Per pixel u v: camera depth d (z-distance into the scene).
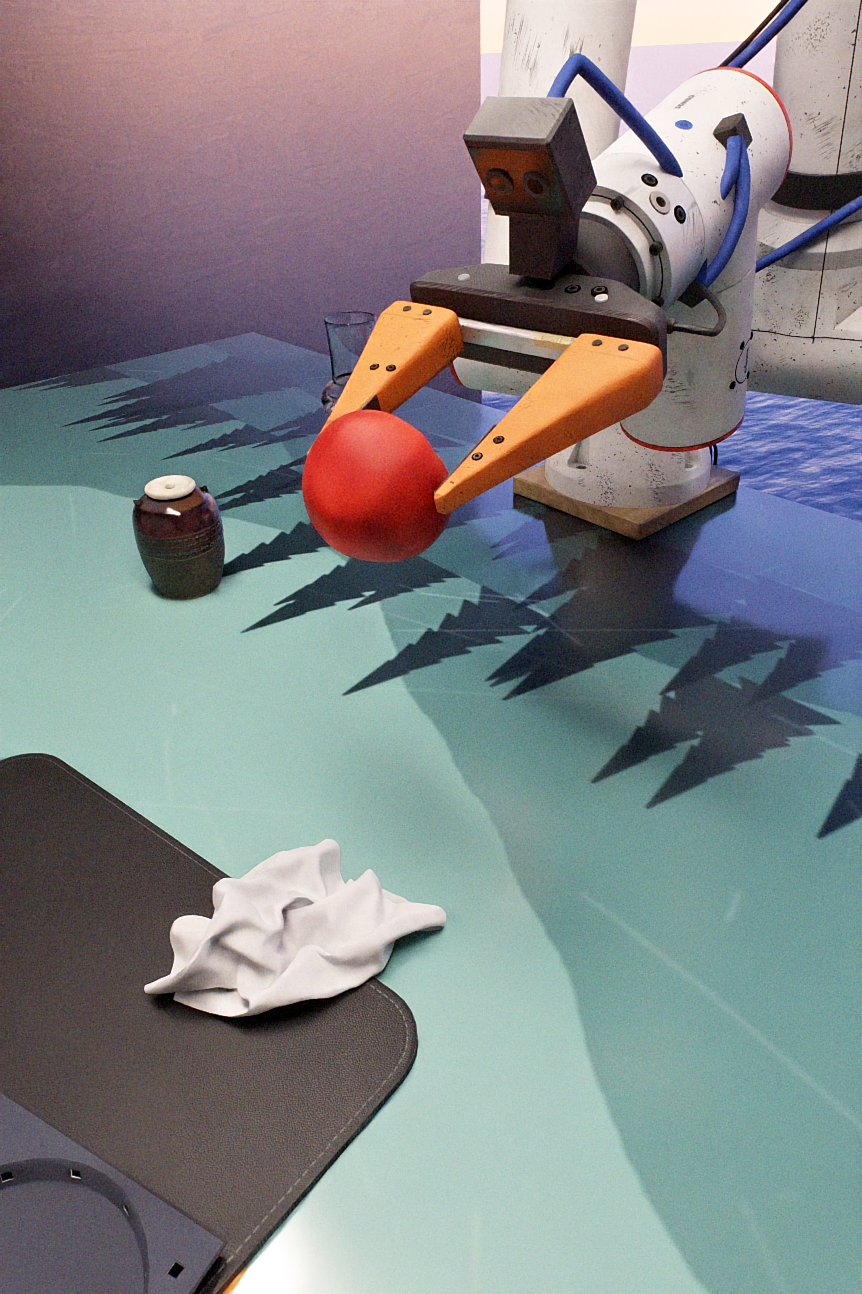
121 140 2.484
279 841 0.493
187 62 2.512
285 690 0.610
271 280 2.920
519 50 0.532
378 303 3.211
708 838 0.483
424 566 0.750
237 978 0.401
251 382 1.191
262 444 1.000
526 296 0.409
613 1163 0.346
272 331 2.993
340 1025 0.394
